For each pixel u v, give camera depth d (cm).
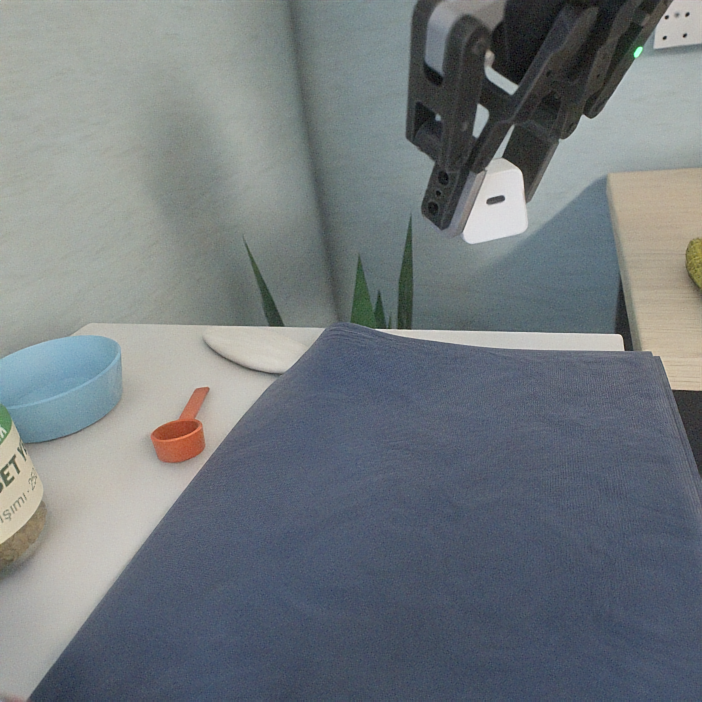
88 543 30.6
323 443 34.4
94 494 34.1
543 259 108.0
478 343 43.8
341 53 101.3
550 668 21.1
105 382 40.0
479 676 21.3
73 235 57.7
